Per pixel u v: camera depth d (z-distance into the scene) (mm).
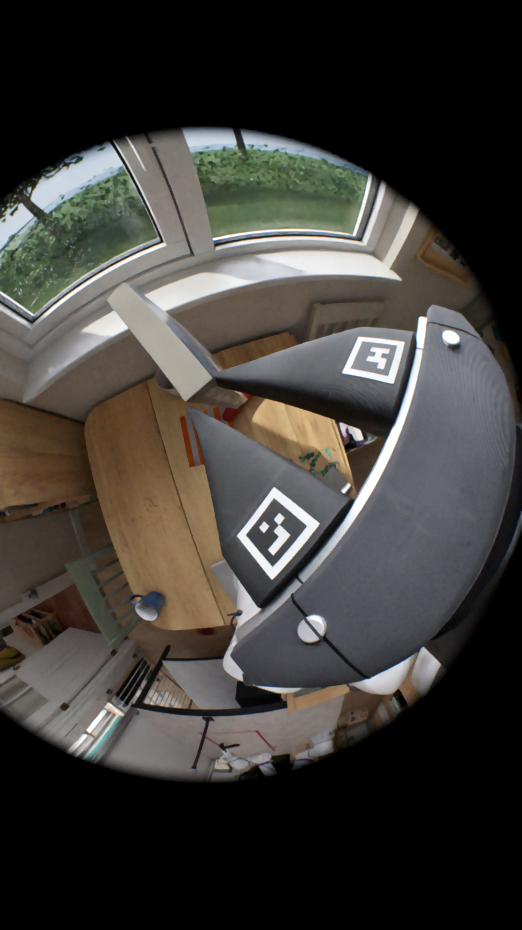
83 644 1216
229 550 60
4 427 419
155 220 229
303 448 578
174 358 130
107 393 715
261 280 348
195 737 465
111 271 329
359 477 1186
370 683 104
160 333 130
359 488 1181
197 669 1052
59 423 682
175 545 626
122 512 665
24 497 442
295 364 72
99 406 710
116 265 325
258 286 361
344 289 421
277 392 82
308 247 330
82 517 1533
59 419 686
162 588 624
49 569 1029
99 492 686
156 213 210
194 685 1037
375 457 1168
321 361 62
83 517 1531
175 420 651
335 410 59
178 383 133
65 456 674
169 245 308
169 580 621
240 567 54
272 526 52
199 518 618
